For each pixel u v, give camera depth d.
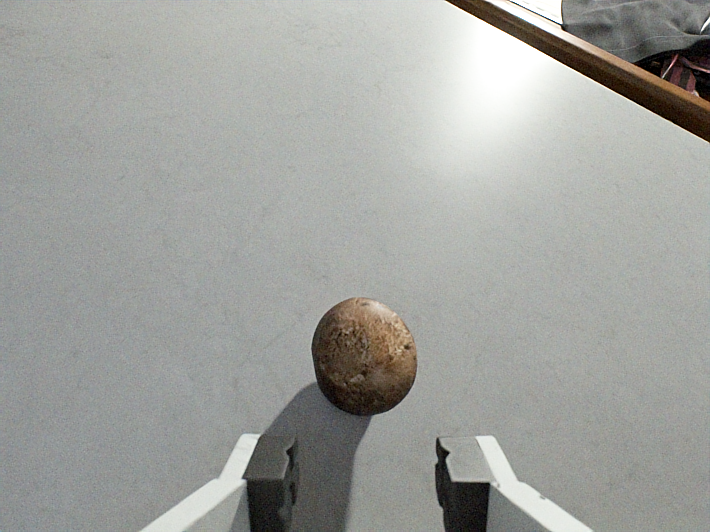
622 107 0.283
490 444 0.089
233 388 0.162
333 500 0.144
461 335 0.182
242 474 0.080
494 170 0.240
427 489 0.148
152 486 0.142
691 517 0.150
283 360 0.170
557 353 0.181
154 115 0.243
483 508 0.079
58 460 0.144
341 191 0.222
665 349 0.186
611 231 0.221
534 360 0.178
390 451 0.154
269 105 0.256
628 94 0.382
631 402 0.171
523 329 0.186
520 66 0.301
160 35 0.287
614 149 0.258
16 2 0.296
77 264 0.186
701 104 0.354
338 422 0.158
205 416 0.156
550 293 0.197
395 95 0.271
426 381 0.170
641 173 0.248
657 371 0.180
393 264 0.199
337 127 0.250
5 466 0.142
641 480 0.155
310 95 0.264
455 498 0.079
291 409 0.160
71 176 0.213
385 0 0.338
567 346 0.183
